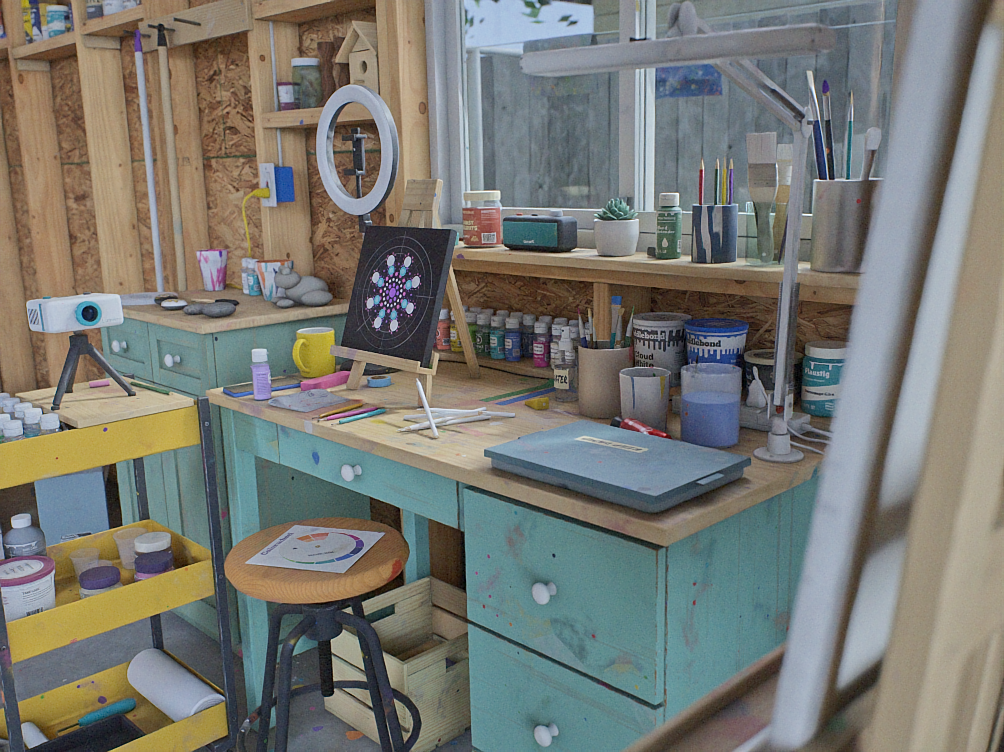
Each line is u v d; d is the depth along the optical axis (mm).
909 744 478
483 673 1484
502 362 2156
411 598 2331
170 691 1957
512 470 1390
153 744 1828
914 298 483
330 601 1720
